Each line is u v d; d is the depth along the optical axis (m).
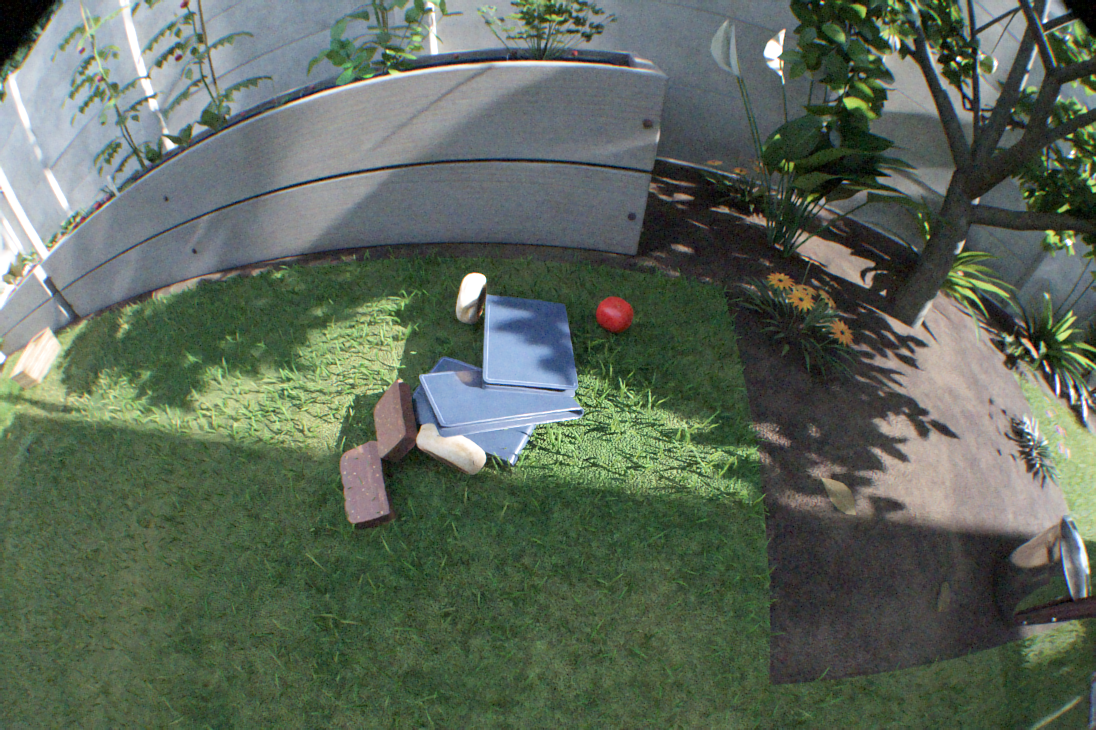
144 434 0.539
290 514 0.487
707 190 1.005
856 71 0.313
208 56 0.413
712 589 0.446
